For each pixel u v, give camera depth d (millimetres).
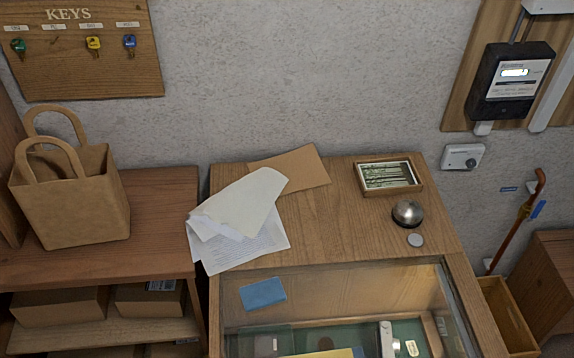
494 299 2012
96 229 1196
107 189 1105
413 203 1245
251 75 1235
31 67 1129
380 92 1318
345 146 1453
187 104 1280
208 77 1226
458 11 1164
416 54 1241
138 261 1200
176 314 1536
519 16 1156
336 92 1303
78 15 1051
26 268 1179
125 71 1163
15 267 1180
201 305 1375
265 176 1311
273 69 1229
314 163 1410
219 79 1234
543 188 1703
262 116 1336
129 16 1064
